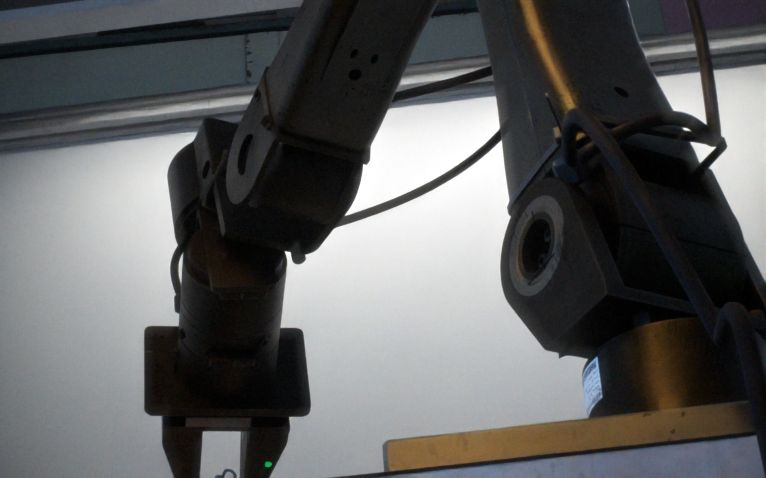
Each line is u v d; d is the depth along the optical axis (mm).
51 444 1648
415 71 1823
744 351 409
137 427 1648
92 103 1846
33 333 1722
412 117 1825
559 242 587
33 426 1661
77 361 1698
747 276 602
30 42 2216
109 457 1633
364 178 1786
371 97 904
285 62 905
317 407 1639
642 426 460
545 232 610
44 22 1734
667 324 550
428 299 1694
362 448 1609
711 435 456
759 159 1745
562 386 1623
